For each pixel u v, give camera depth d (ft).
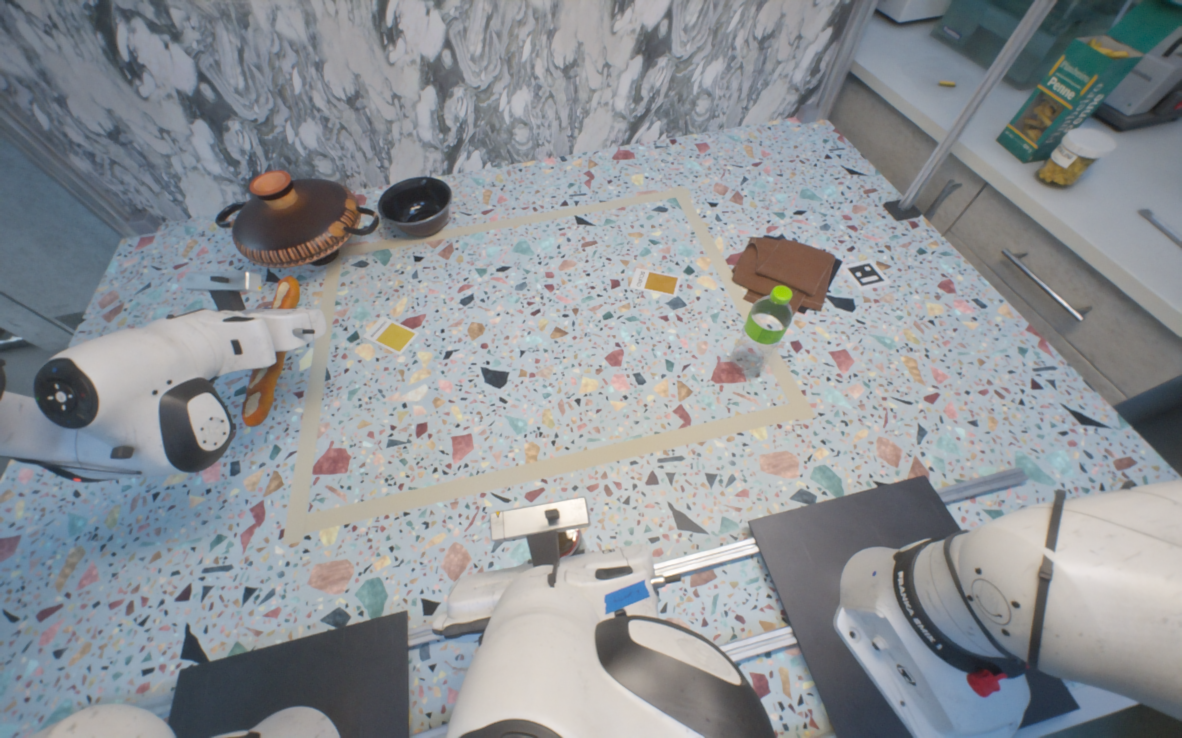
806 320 2.894
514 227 3.474
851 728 1.714
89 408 1.417
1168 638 0.798
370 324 2.989
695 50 3.493
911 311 2.908
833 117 4.524
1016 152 3.128
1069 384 2.583
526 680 0.697
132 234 3.532
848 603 1.882
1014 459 2.353
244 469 2.456
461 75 3.259
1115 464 2.322
